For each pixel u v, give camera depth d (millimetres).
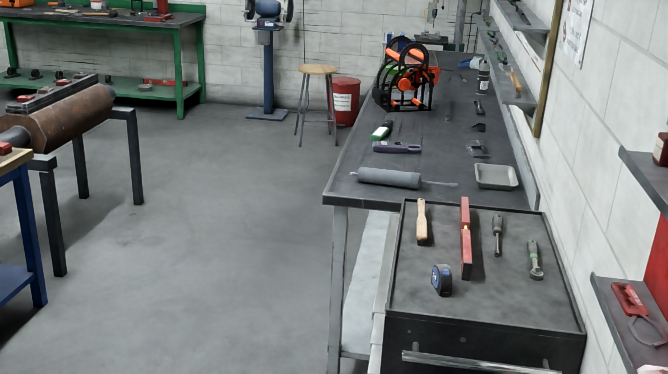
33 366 2722
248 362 2805
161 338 2937
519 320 1507
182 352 2850
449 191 2370
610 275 1331
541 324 1495
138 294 3265
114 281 3369
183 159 5071
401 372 1568
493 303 1570
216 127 5864
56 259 3343
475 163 2660
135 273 3452
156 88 6283
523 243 1874
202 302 3222
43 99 3322
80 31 6567
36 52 6734
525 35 2736
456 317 1490
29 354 2794
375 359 1695
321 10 6097
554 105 2090
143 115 6112
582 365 1470
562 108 1963
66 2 6457
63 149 5167
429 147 2825
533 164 2369
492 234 1921
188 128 5802
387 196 2303
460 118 3267
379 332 1650
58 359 2771
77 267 3485
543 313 1538
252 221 4097
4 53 6797
